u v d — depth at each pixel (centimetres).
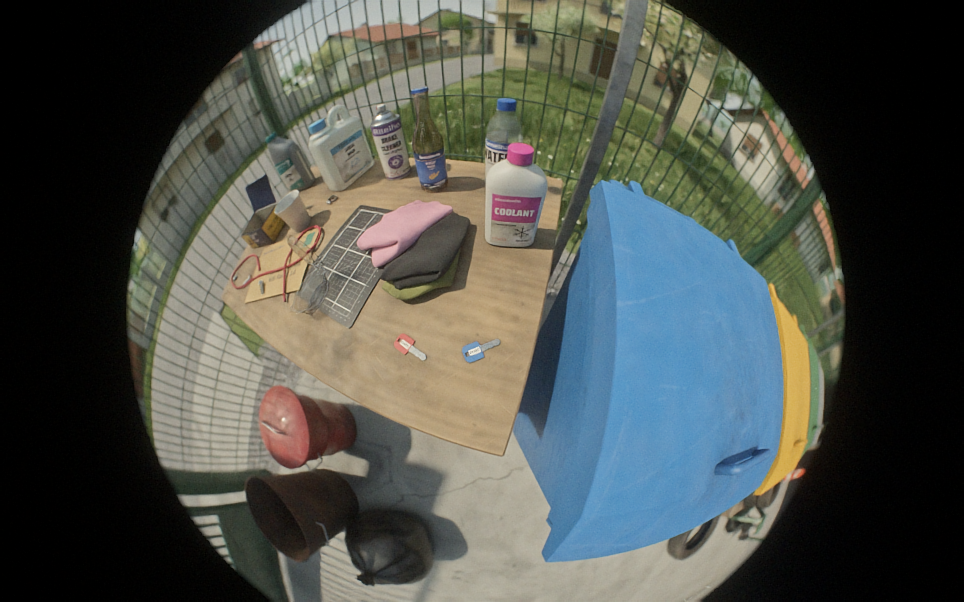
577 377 28.3
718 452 11.6
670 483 11.4
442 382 28.9
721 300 18.7
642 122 300.8
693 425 13.4
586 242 36.5
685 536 45.0
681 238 22.2
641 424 14.0
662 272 19.7
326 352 29.8
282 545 25.6
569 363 34.0
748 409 12.7
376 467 85.3
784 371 14.1
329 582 38.5
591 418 17.1
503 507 79.7
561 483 18.8
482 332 31.6
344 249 37.1
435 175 39.0
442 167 38.4
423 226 33.8
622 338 16.9
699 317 17.7
